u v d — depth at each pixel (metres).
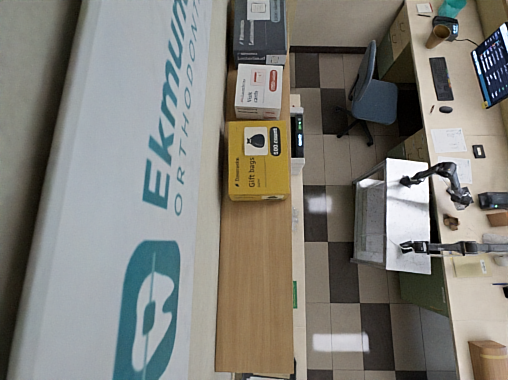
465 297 1.773
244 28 1.035
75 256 0.170
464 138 2.038
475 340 1.712
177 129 0.386
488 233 1.842
